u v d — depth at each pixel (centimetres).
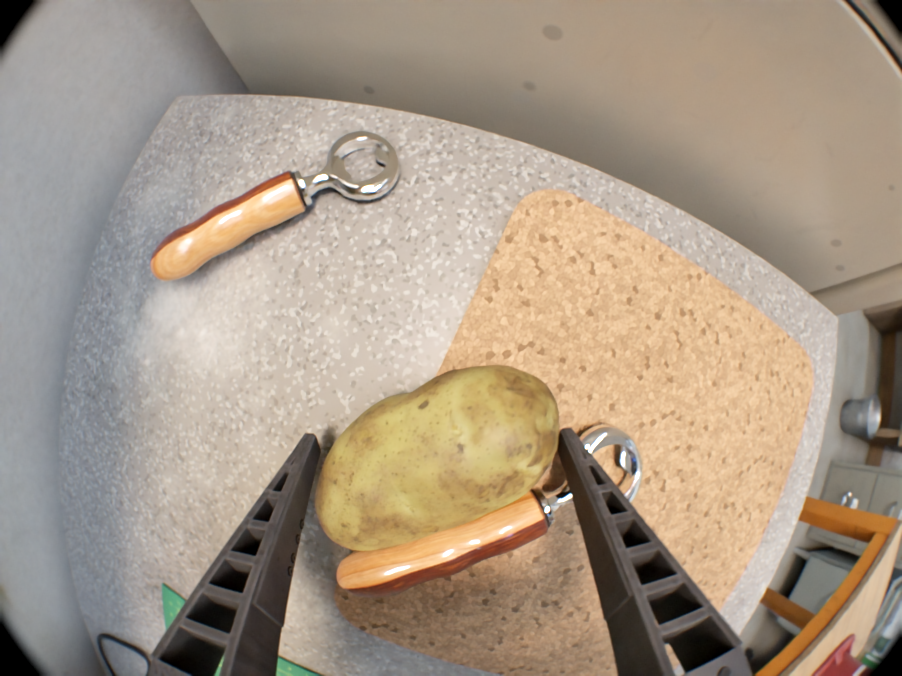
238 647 5.1
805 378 16.3
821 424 16.3
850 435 102.3
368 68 19.0
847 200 10.9
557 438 13.3
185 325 17.1
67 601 12.9
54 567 13.0
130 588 14.7
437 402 12.2
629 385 16.4
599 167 22.1
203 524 15.8
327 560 15.7
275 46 17.3
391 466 11.6
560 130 20.1
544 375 16.4
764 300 17.3
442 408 12.1
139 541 15.3
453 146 18.3
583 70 14.5
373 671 14.7
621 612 7.2
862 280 15.5
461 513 11.9
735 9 6.6
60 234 15.0
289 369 16.9
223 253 17.6
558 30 12.5
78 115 11.9
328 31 15.7
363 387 16.8
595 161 21.7
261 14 14.0
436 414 12.0
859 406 90.6
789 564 95.2
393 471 11.6
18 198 9.2
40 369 15.1
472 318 16.7
